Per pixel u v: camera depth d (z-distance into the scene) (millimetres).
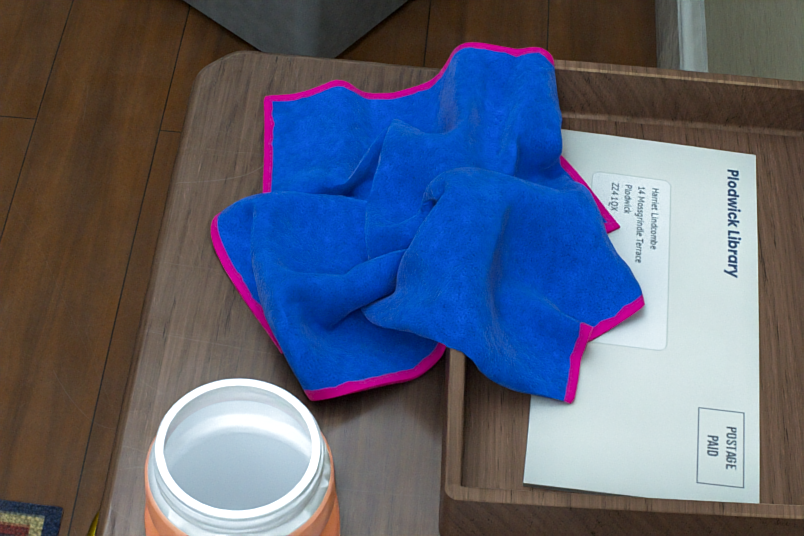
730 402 801
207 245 854
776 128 916
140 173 1935
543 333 809
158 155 1953
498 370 780
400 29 2103
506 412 795
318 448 596
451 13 2126
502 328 802
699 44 1851
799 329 834
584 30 2121
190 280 840
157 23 2088
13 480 1675
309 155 889
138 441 780
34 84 2014
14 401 1733
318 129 899
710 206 877
